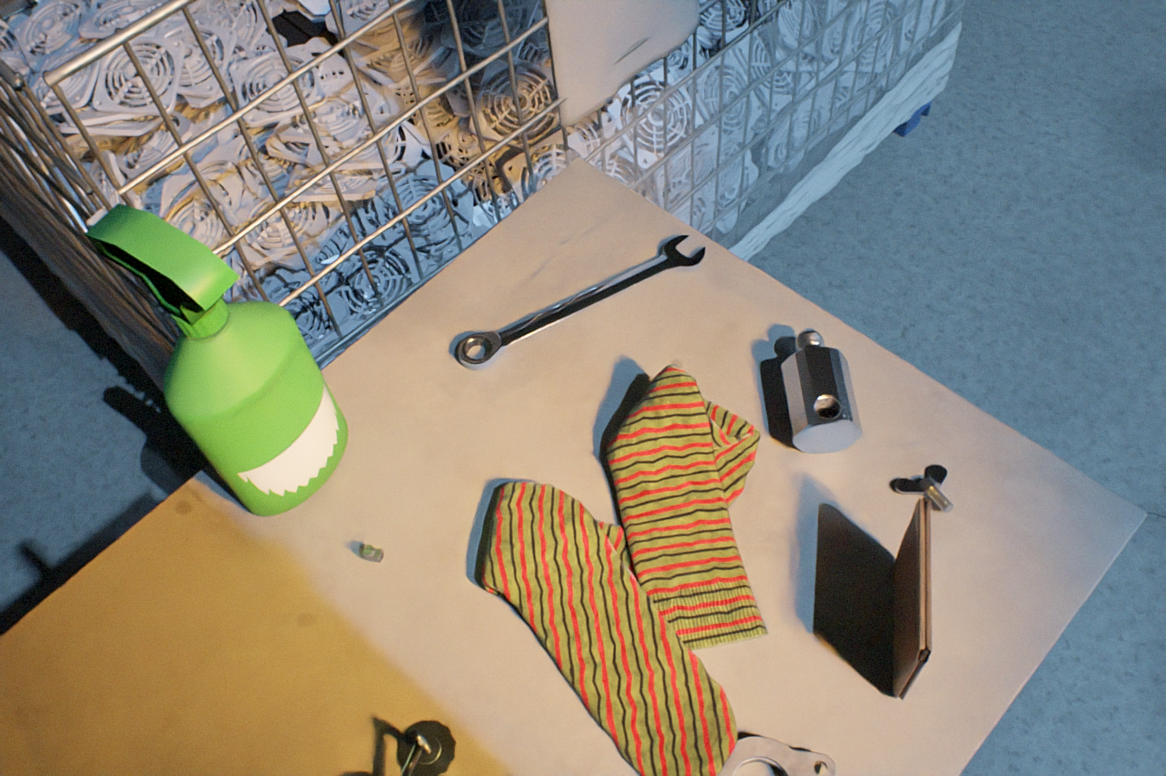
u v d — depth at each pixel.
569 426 0.792
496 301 0.863
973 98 1.785
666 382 0.749
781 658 0.682
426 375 0.828
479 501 0.764
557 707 0.677
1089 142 1.709
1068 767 1.198
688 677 0.671
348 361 0.843
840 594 0.702
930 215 1.655
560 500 0.731
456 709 0.682
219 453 0.687
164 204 1.320
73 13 1.442
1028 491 0.730
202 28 1.361
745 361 0.809
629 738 0.656
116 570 0.759
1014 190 1.668
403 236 1.262
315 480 0.766
